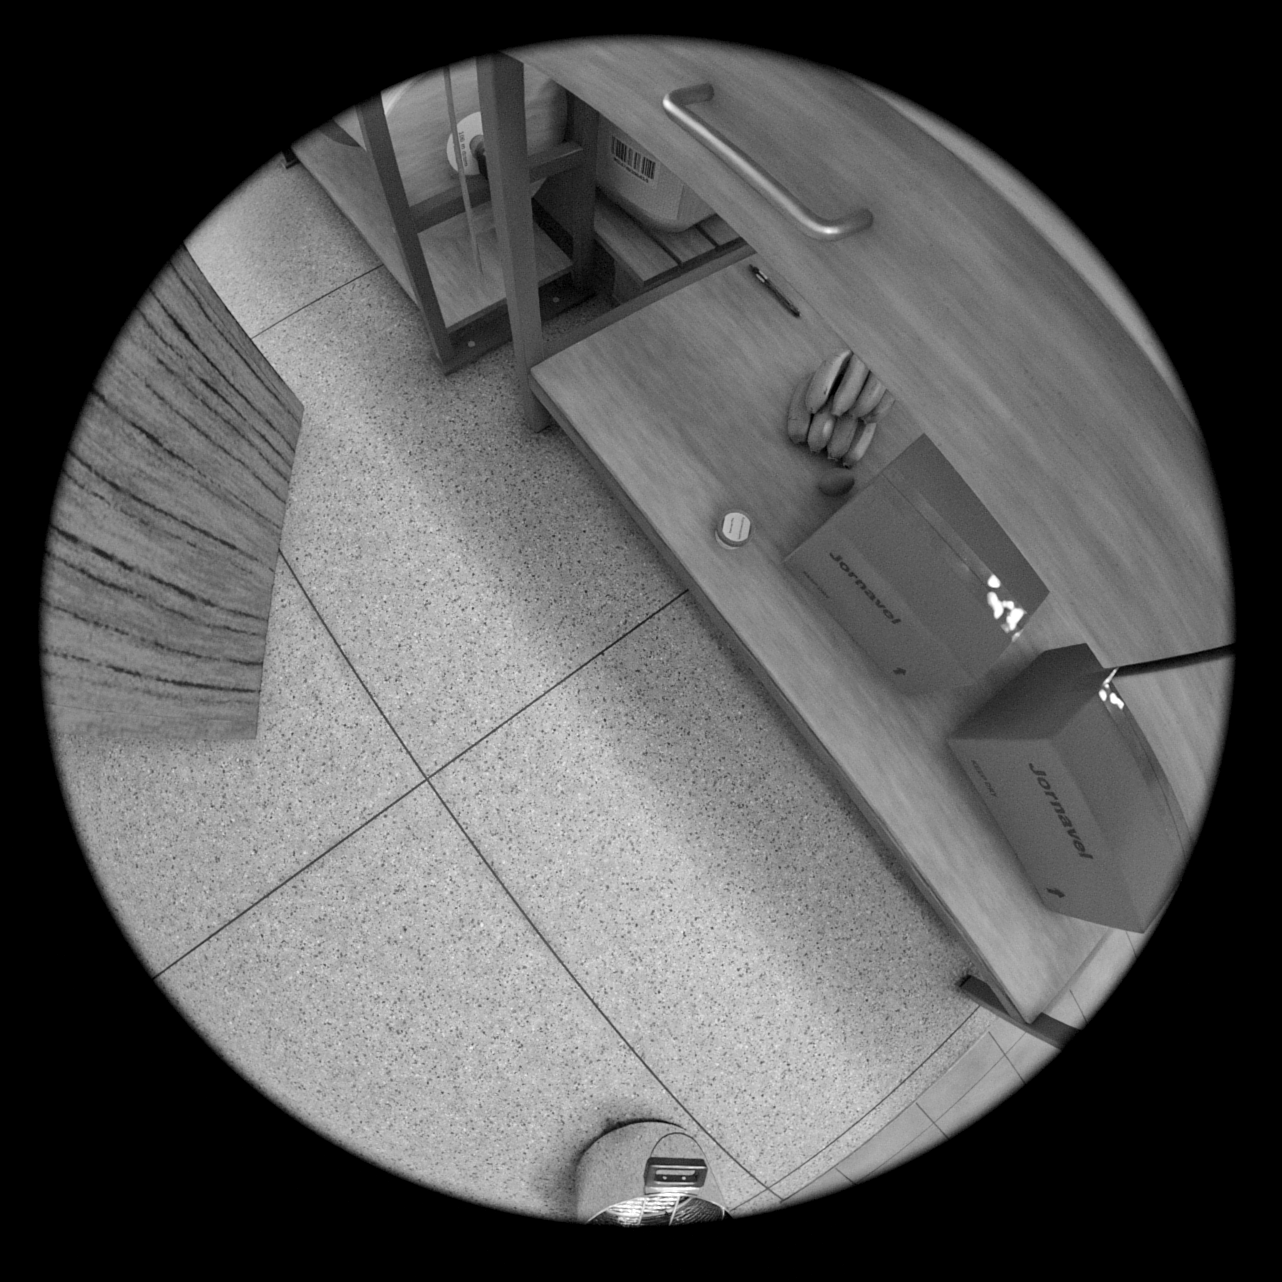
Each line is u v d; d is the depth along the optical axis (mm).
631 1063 806
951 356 237
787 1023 843
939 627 625
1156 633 224
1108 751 575
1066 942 721
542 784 883
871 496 649
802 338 881
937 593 634
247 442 786
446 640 913
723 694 946
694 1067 814
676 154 288
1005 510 265
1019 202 147
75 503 452
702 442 818
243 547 795
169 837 792
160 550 607
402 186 633
